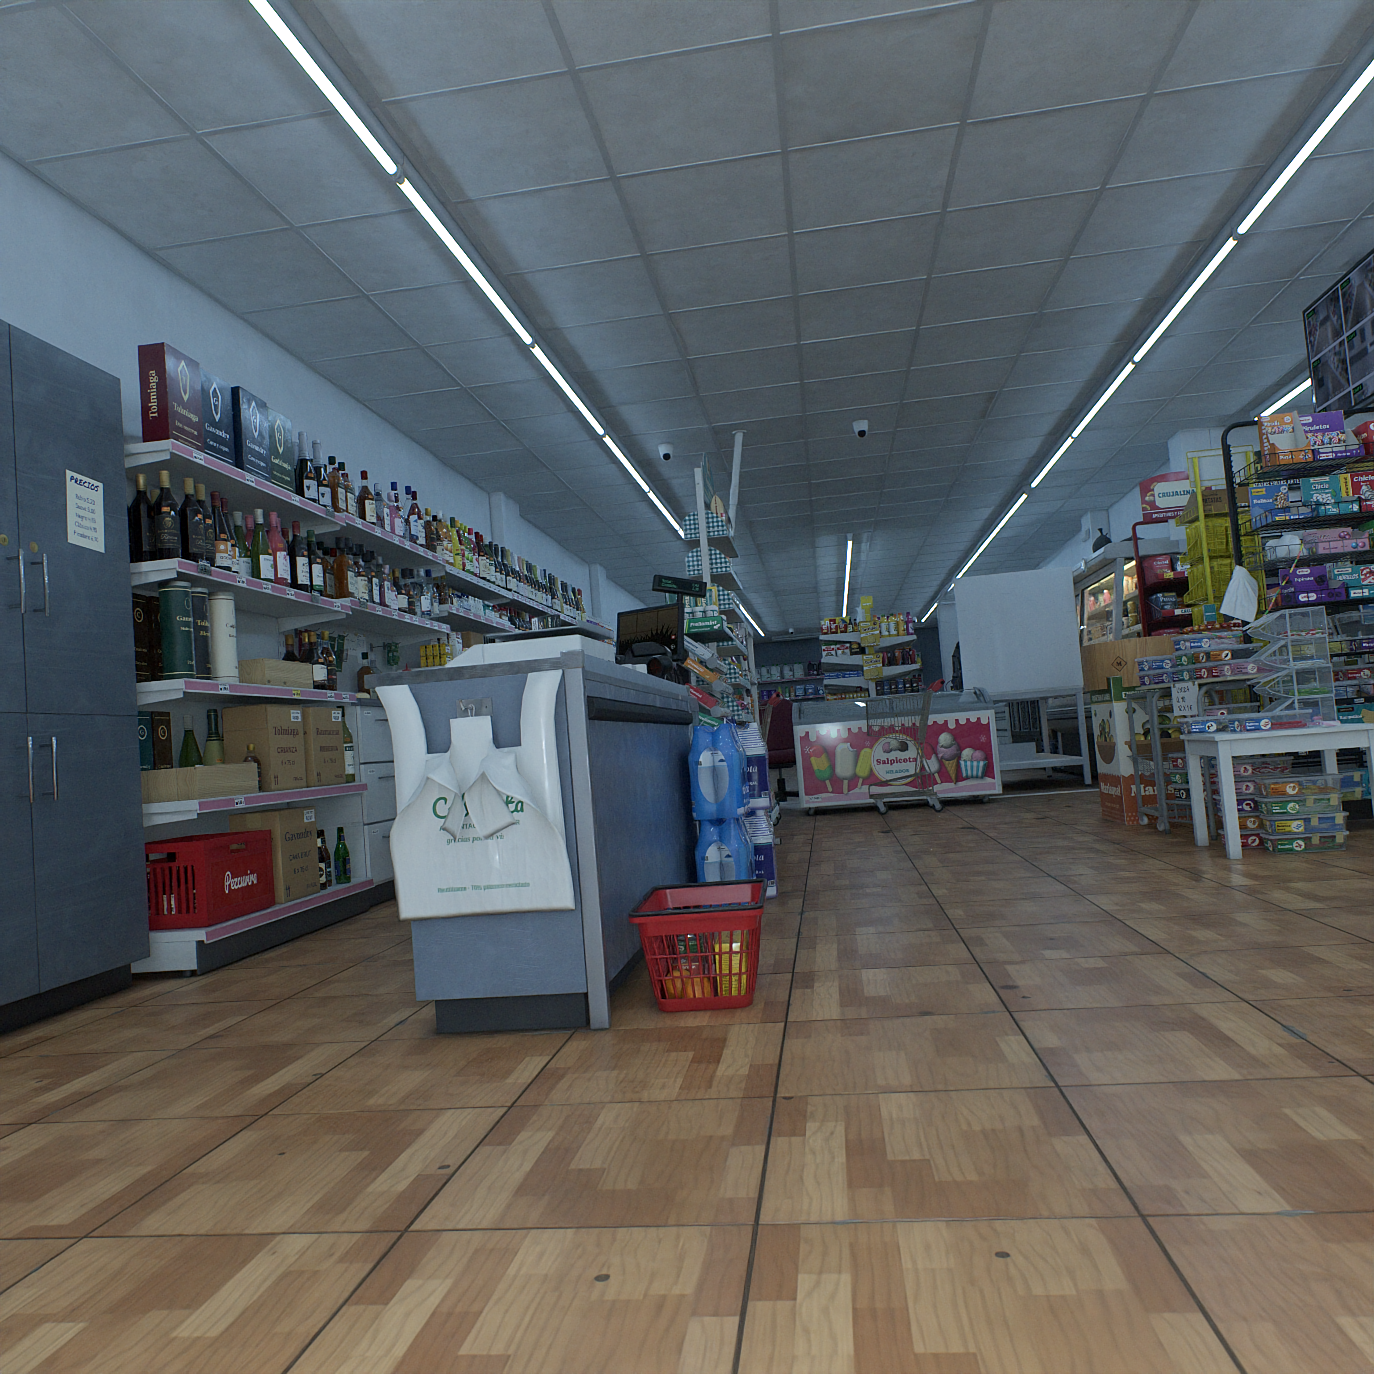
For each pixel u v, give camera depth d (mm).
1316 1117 1457
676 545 10551
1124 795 5310
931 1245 1187
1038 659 8365
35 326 3315
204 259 4023
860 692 11448
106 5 2682
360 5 2755
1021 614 8400
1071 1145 1430
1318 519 4569
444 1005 2297
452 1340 1072
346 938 3717
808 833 6250
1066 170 3881
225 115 3163
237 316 4525
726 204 3928
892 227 4214
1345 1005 1965
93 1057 2335
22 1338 1145
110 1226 1420
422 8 2784
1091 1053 1808
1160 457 8482
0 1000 2574
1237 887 3293
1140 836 4796
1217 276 4963
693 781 3592
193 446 3478
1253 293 5206
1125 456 8353
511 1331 1079
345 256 4089
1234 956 2410
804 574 13110
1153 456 8429
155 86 3007
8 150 3238
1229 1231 1164
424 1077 1984
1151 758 5300
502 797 2241
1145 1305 1033
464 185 3653
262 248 3976
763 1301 1098
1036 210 4170
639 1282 1157
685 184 3765
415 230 3933
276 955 3480
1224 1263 1098
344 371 5261
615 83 3161
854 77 3228
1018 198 4061
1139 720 5316
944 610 10153
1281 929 2649
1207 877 3525
